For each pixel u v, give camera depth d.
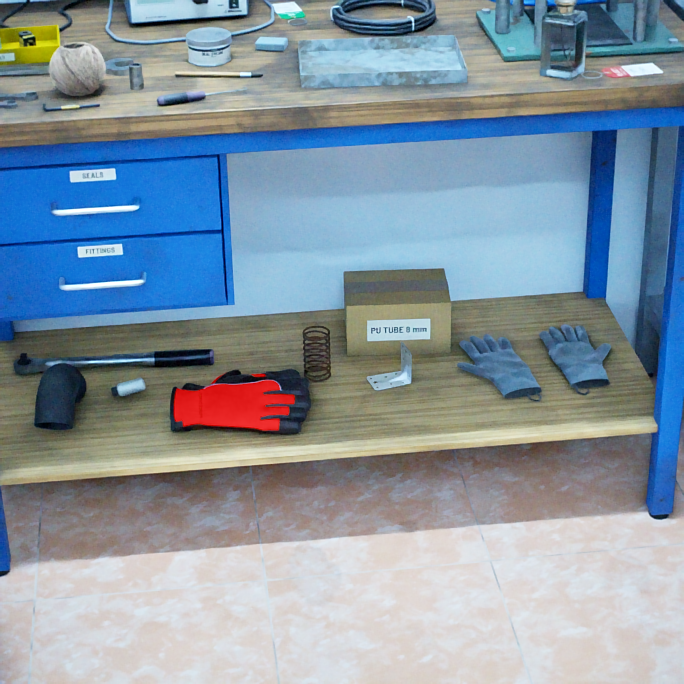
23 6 2.913
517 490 3.093
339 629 2.740
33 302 2.638
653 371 3.443
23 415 2.978
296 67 2.637
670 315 2.792
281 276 3.314
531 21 2.786
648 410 2.955
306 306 3.353
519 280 3.384
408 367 3.049
